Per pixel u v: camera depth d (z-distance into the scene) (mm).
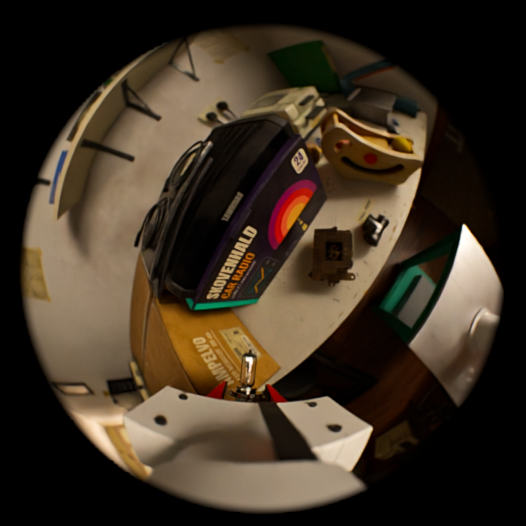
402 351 584
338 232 267
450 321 124
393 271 719
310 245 336
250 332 396
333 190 313
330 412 53
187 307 324
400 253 697
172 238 189
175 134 341
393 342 642
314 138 348
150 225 234
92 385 426
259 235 237
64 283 227
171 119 283
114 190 305
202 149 172
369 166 213
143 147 291
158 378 268
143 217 467
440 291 163
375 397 592
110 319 527
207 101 302
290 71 249
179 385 195
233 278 259
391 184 228
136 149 276
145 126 236
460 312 105
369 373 684
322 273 264
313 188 256
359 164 222
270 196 199
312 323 311
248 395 112
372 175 234
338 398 662
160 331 242
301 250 347
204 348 257
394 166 180
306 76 253
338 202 305
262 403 69
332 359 608
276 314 362
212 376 211
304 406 65
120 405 667
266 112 280
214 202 168
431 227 540
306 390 662
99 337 480
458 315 108
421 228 595
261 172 173
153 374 295
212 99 305
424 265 579
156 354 265
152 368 294
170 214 184
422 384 382
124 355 711
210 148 177
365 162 207
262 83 325
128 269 524
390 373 591
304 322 322
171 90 180
